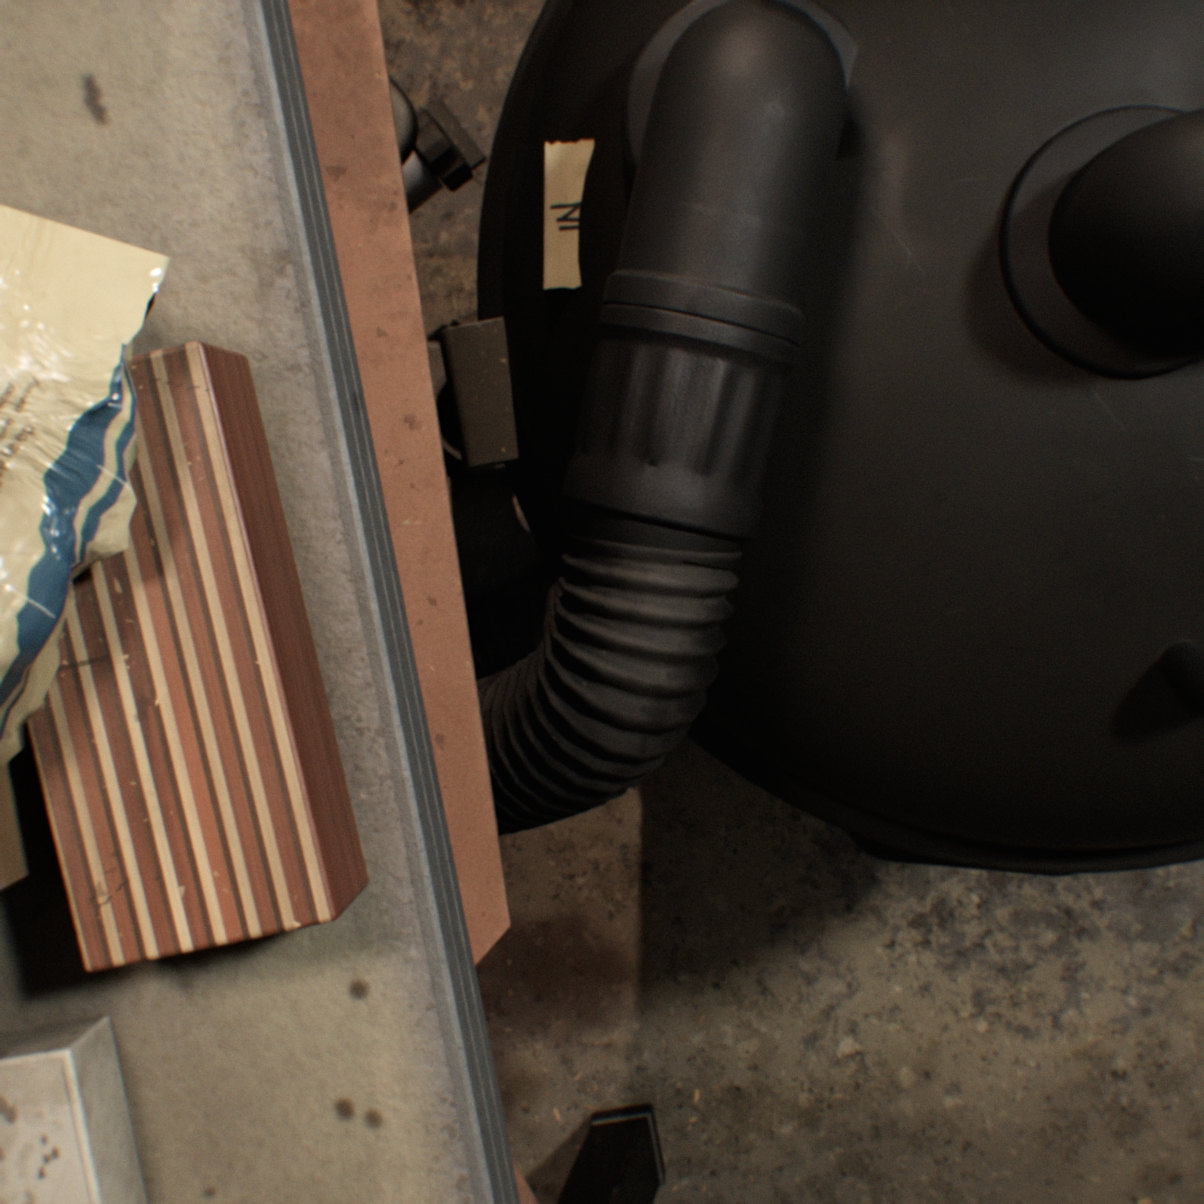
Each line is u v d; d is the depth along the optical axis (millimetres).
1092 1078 1267
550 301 694
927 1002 1273
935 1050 1275
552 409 703
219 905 332
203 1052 367
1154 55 621
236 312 357
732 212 560
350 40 430
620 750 596
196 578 329
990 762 679
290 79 367
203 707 330
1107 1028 1264
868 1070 1279
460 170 1134
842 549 656
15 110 358
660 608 575
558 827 1286
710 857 1279
